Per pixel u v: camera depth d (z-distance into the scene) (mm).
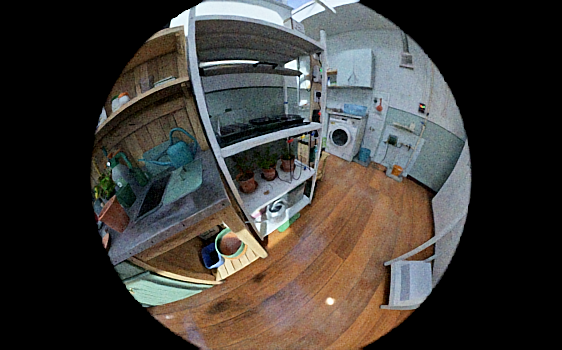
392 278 342
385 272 461
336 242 801
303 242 847
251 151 871
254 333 259
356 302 364
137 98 145
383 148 1580
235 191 459
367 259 610
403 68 570
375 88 1182
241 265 597
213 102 517
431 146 751
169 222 179
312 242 837
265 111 769
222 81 478
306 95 2454
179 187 278
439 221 407
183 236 231
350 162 1863
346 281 521
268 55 457
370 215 947
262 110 750
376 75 1025
